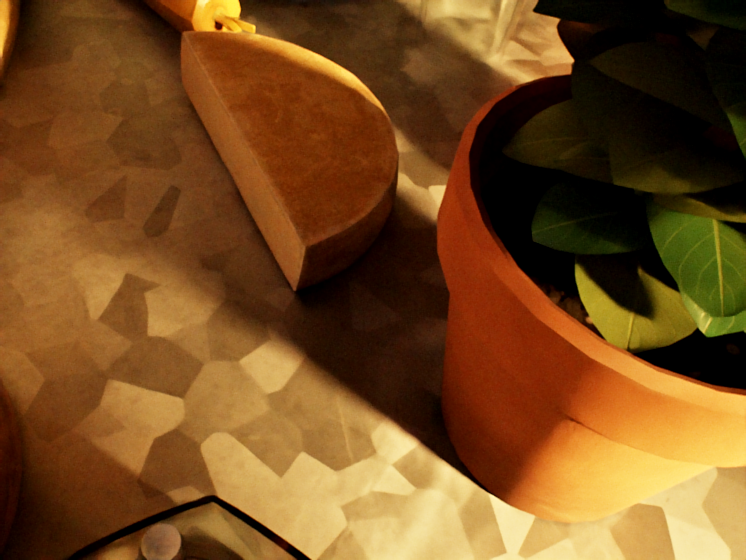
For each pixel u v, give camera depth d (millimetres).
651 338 148
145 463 221
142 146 316
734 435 144
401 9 427
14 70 338
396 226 305
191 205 296
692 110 122
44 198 287
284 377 249
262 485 222
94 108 328
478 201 166
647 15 146
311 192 270
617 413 148
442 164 337
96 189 295
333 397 246
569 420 168
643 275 158
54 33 362
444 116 362
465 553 217
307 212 263
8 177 292
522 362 157
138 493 215
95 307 257
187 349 250
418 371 258
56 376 237
